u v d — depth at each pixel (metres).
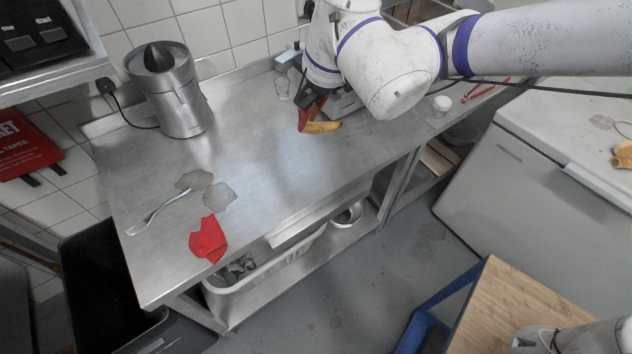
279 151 0.920
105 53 0.500
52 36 0.437
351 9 0.410
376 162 0.894
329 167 0.881
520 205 1.237
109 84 0.848
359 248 1.661
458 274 1.573
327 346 1.364
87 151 0.997
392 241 1.688
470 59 0.402
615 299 1.088
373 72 0.400
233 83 1.125
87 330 0.930
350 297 1.498
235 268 1.282
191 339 1.143
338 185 0.840
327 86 0.549
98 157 0.901
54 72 0.468
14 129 0.797
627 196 0.904
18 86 0.453
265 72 1.179
